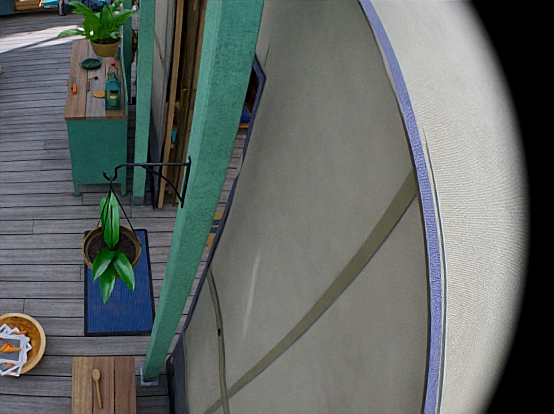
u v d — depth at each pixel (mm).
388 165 424
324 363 592
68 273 2952
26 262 3026
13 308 2783
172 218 3233
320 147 632
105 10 2140
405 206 389
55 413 2297
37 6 5924
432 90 348
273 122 824
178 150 2984
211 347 1454
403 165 390
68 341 2614
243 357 1046
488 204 317
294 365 717
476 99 352
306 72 645
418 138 332
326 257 622
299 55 656
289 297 782
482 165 329
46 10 6219
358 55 462
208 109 790
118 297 2802
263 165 906
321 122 618
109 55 2226
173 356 2349
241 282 1119
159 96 2809
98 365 2046
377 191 458
